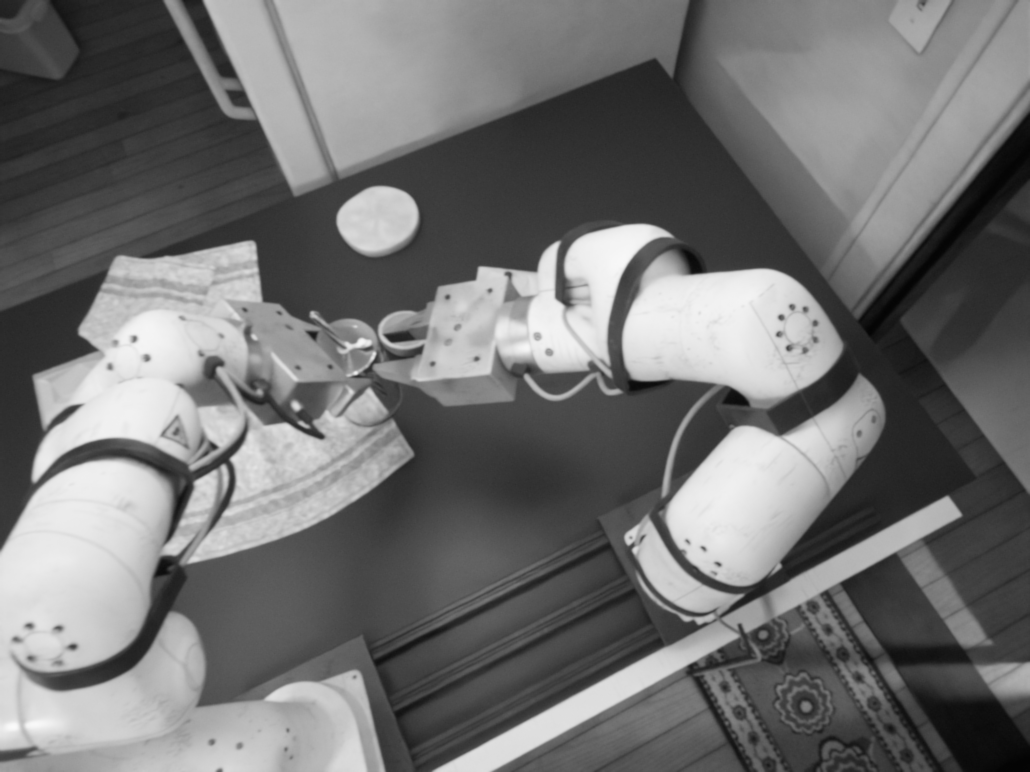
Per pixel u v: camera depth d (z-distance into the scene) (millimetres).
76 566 390
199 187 2328
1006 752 1667
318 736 721
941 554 1848
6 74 2529
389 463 1007
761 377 473
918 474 994
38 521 407
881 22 1010
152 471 463
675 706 1720
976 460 1942
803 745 1679
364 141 1211
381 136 1219
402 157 1218
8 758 443
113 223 2279
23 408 1051
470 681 900
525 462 1009
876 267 1201
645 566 610
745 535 461
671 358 527
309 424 660
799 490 468
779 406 472
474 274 1128
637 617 927
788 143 1304
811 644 1763
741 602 907
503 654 893
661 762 1674
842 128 1165
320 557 962
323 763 748
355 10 1005
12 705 429
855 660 1748
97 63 2543
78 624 390
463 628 925
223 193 2317
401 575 952
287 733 628
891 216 1121
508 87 1256
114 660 406
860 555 956
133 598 413
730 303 468
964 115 930
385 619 930
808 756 1670
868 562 953
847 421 482
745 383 485
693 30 1422
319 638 922
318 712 765
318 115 1126
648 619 926
